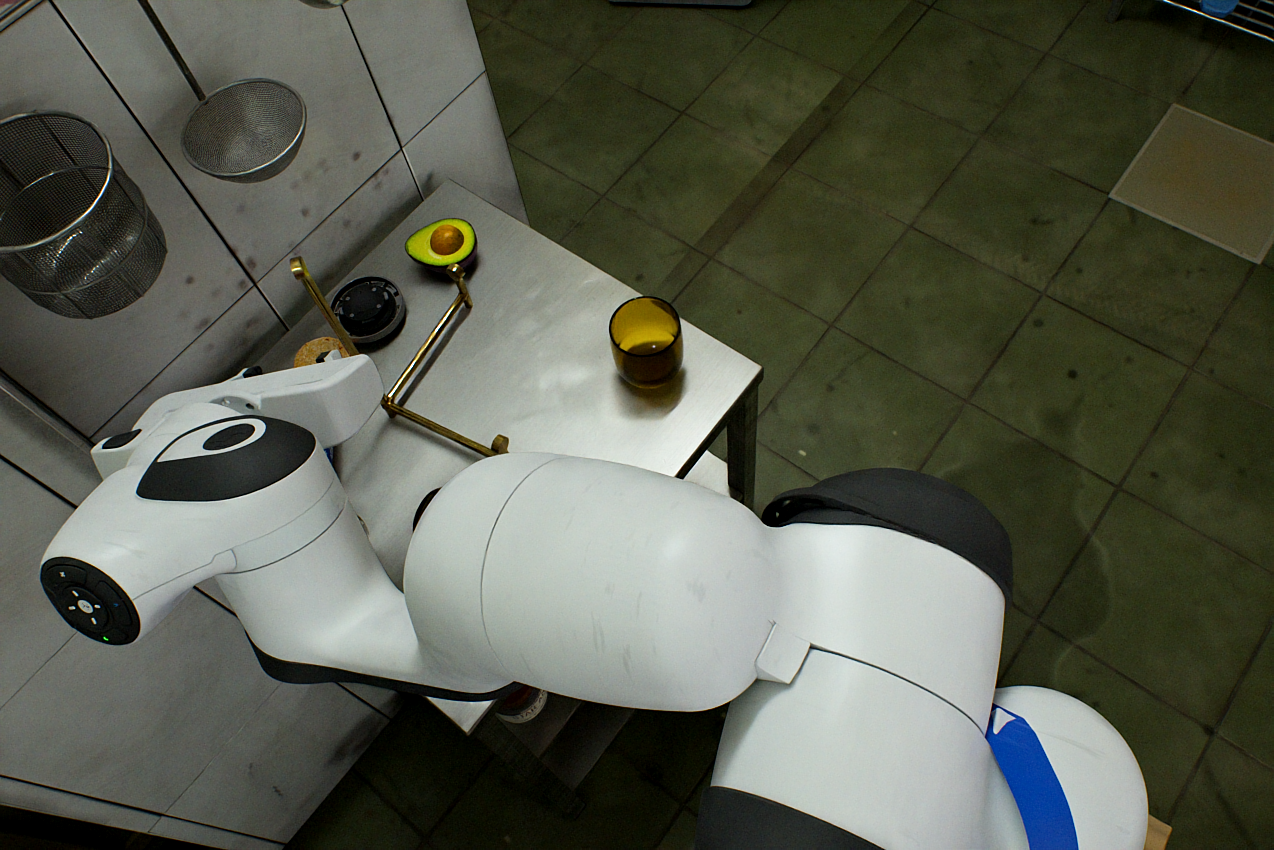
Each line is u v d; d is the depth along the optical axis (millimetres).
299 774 1527
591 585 399
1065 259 2001
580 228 2170
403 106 1200
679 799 1595
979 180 2115
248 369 868
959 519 439
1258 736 1544
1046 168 2111
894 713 396
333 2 900
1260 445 1768
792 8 2425
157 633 1074
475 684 515
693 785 1600
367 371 784
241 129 1029
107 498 614
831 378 1926
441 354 1157
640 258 2114
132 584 579
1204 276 1944
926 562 427
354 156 1178
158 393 1127
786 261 2069
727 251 2098
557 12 2509
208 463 590
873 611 415
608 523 409
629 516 408
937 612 417
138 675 1086
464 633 448
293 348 1184
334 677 632
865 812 383
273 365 1175
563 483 437
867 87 2275
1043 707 452
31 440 813
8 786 1010
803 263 2062
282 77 1036
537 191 2234
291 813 1577
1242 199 2018
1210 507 1725
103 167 871
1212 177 2052
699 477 1375
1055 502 1759
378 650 591
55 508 870
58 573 580
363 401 774
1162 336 1892
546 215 2198
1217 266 1952
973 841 416
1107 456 1789
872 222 2093
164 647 1097
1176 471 1762
